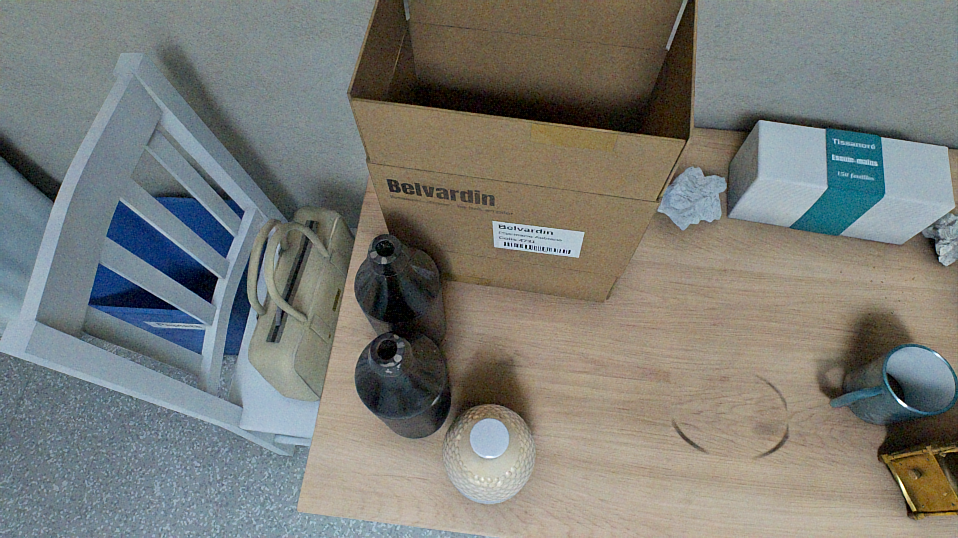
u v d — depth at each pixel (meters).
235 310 1.252
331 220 0.984
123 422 1.519
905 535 0.708
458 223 0.683
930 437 0.751
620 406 0.773
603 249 0.681
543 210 0.624
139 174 1.304
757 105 0.886
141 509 1.438
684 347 0.801
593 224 0.633
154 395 0.837
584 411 0.771
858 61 0.789
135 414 1.527
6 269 1.198
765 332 0.807
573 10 0.617
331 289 0.975
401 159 0.582
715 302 0.825
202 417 0.976
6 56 0.987
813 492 0.728
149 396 0.828
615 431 0.761
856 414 0.756
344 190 1.262
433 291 0.660
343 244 1.012
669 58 0.628
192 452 1.487
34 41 0.944
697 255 0.853
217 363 1.005
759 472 0.738
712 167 0.909
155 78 0.813
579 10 0.616
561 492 0.734
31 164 1.320
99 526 1.425
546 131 0.503
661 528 0.716
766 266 0.845
